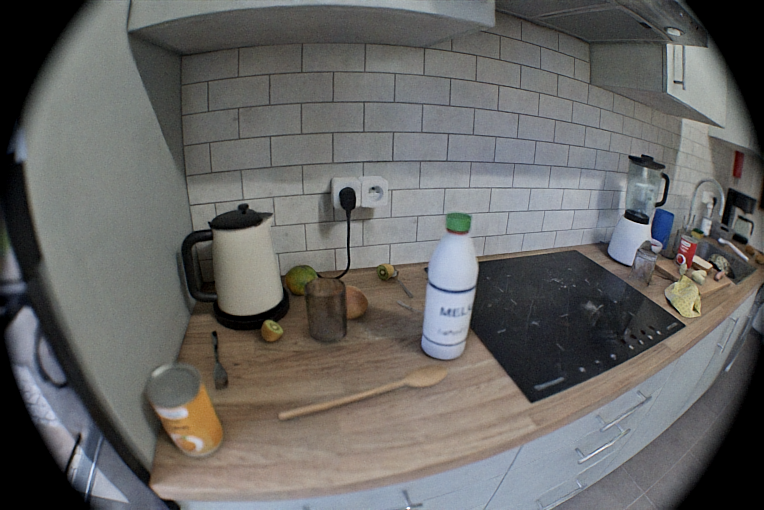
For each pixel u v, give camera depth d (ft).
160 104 1.744
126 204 1.362
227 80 2.213
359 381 1.856
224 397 1.642
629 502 2.956
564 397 1.671
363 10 1.448
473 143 2.951
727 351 3.517
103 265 1.108
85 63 0.806
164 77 1.743
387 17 1.586
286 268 2.957
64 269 0.807
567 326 2.279
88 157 0.968
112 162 1.190
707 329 2.080
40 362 0.662
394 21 1.672
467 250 1.800
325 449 1.411
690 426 3.824
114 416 0.979
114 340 1.119
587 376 1.779
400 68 2.529
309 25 1.720
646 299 2.568
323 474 1.279
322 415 1.609
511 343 2.134
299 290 2.600
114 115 1.154
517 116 2.950
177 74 1.993
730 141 3.491
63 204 0.808
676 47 1.901
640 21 1.606
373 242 3.080
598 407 1.676
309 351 2.075
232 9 1.220
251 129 2.425
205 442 1.252
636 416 2.348
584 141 3.260
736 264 3.549
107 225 1.161
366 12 1.486
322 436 1.483
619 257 3.299
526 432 1.479
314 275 2.668
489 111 2.864
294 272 2.608
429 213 3.112
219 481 1.153
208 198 2.533
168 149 1.977
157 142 1.762
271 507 1.355
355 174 2.796
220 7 1.196
